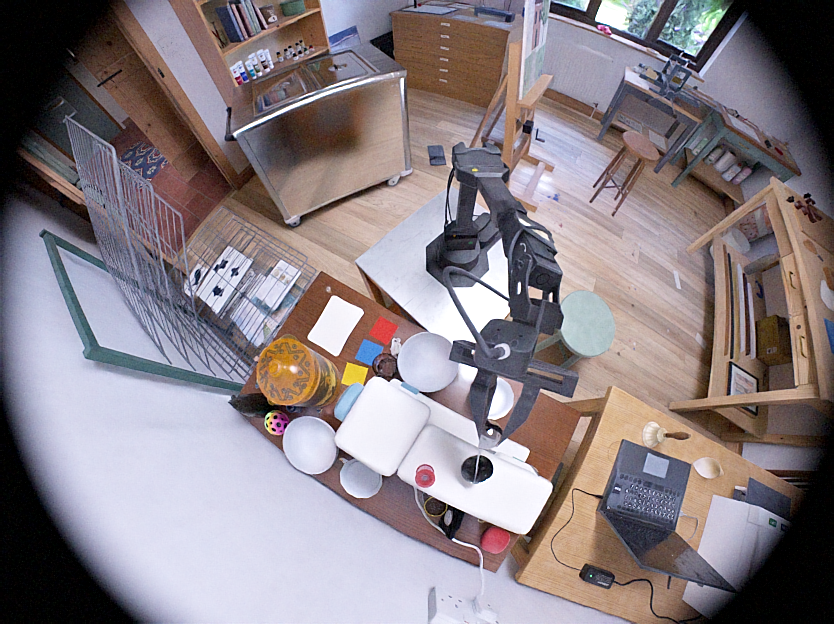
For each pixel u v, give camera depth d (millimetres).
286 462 648
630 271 1685
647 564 343
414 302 868
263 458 581
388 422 427
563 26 1800
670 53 1528
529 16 837
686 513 523
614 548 512
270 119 1031
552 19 1793
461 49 1925
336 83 1067
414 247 943
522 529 349
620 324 1538
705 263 1723
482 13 1708
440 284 890
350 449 410
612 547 514
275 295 998
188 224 1912
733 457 570
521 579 502
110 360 354
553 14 1797
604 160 2147
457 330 834
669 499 537
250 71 1380
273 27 1178
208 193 2044
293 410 655
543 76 1382
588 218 1856
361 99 1180
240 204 1955
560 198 1923
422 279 897
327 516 503
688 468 567
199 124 1378
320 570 317
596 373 1428
